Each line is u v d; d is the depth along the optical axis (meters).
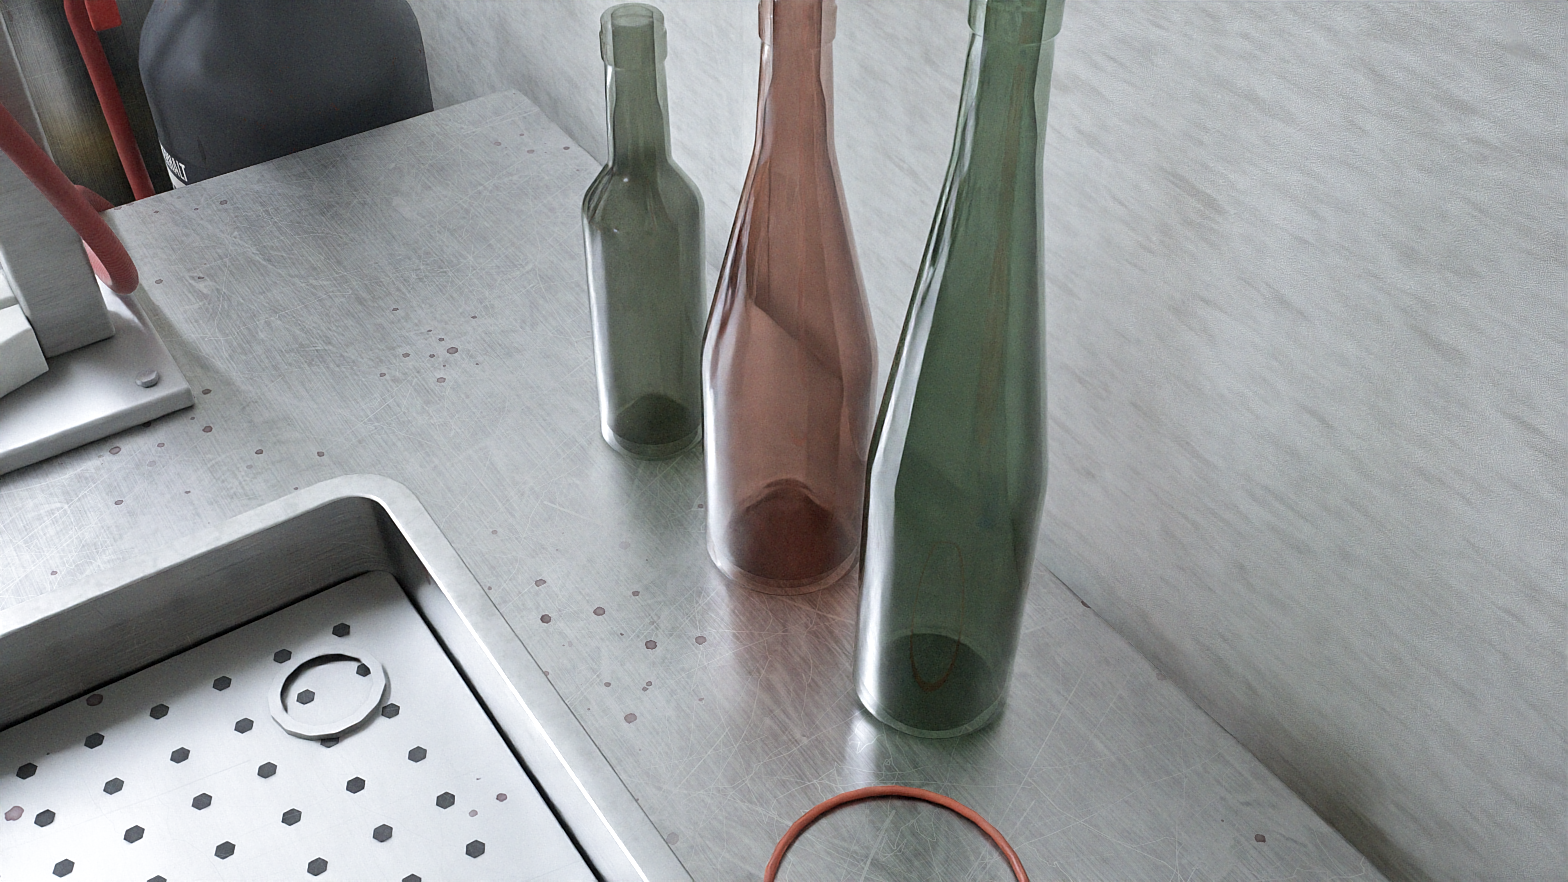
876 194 0.806
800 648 0.704
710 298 0.905
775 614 0.720
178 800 0.492
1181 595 0.716
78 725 0.513
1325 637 0.644
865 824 0.633
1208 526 0.681
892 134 0.772
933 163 0.752
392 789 0.496
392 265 0.926
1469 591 0.568
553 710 0.471
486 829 0.485
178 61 1.039
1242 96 0.569
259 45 1.028
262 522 0.530
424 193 0.986
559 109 1.123
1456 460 0.550
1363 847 0.675
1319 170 0.552
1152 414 0.684
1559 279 0.488
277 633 0.545
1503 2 0.468
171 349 0.863
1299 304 0.585
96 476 0.784
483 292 0.907
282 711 0.515
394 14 1.091
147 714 0.517
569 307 0.897
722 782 0.648
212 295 0.901
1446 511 0.563
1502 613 0.559
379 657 0.537
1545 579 0.537
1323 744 0.671
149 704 0.520
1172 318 0.648
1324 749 0.672
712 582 0.734
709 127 0.936
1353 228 0.549
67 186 0.747
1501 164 0.489
